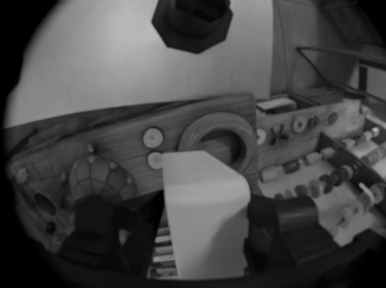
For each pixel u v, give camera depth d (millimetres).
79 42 355
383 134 920
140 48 410
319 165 1006
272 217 64
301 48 1194
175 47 421
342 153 859
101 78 420
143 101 476
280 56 1271
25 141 921
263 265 76
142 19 374
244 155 490
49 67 355
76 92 416
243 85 510
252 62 483
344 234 557
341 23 1115
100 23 349
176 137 463
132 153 458
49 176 431
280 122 950
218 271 92
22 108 372
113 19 354
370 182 640
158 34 396
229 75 489
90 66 397
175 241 83
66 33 328
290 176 987
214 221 87
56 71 369
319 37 1229
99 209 58
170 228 82
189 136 431
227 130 450
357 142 898
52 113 419
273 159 1056
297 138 1025
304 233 54
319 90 1254
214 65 470
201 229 86
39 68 343
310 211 60
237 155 523
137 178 495
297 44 1241
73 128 1045
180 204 82
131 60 419
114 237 54
